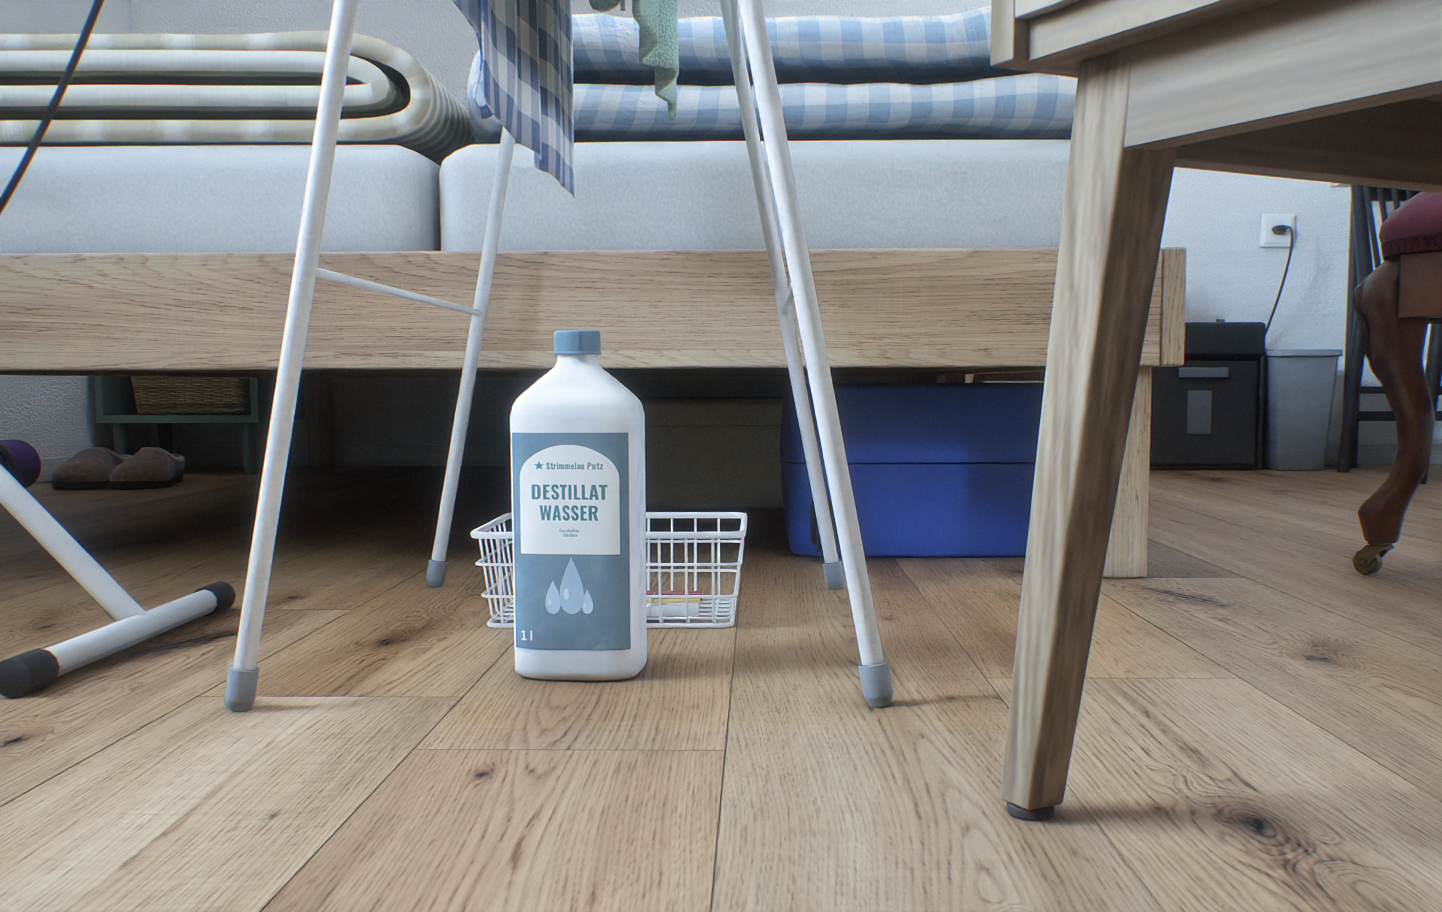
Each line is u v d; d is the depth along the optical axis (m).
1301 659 1.086
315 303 1.499
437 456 3.657
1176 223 3.569
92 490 2.872
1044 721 0.676
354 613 1.320
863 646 0.929
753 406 2.372
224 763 0.799
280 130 1.540
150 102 1.541
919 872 0.618
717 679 1.021
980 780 0.760
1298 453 3.357
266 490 0.910
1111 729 0.870
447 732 0.869
